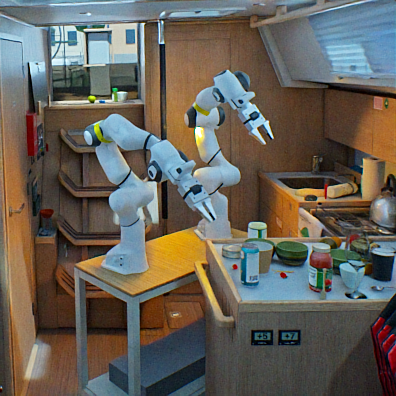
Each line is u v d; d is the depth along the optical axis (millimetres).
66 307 3343
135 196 2320
